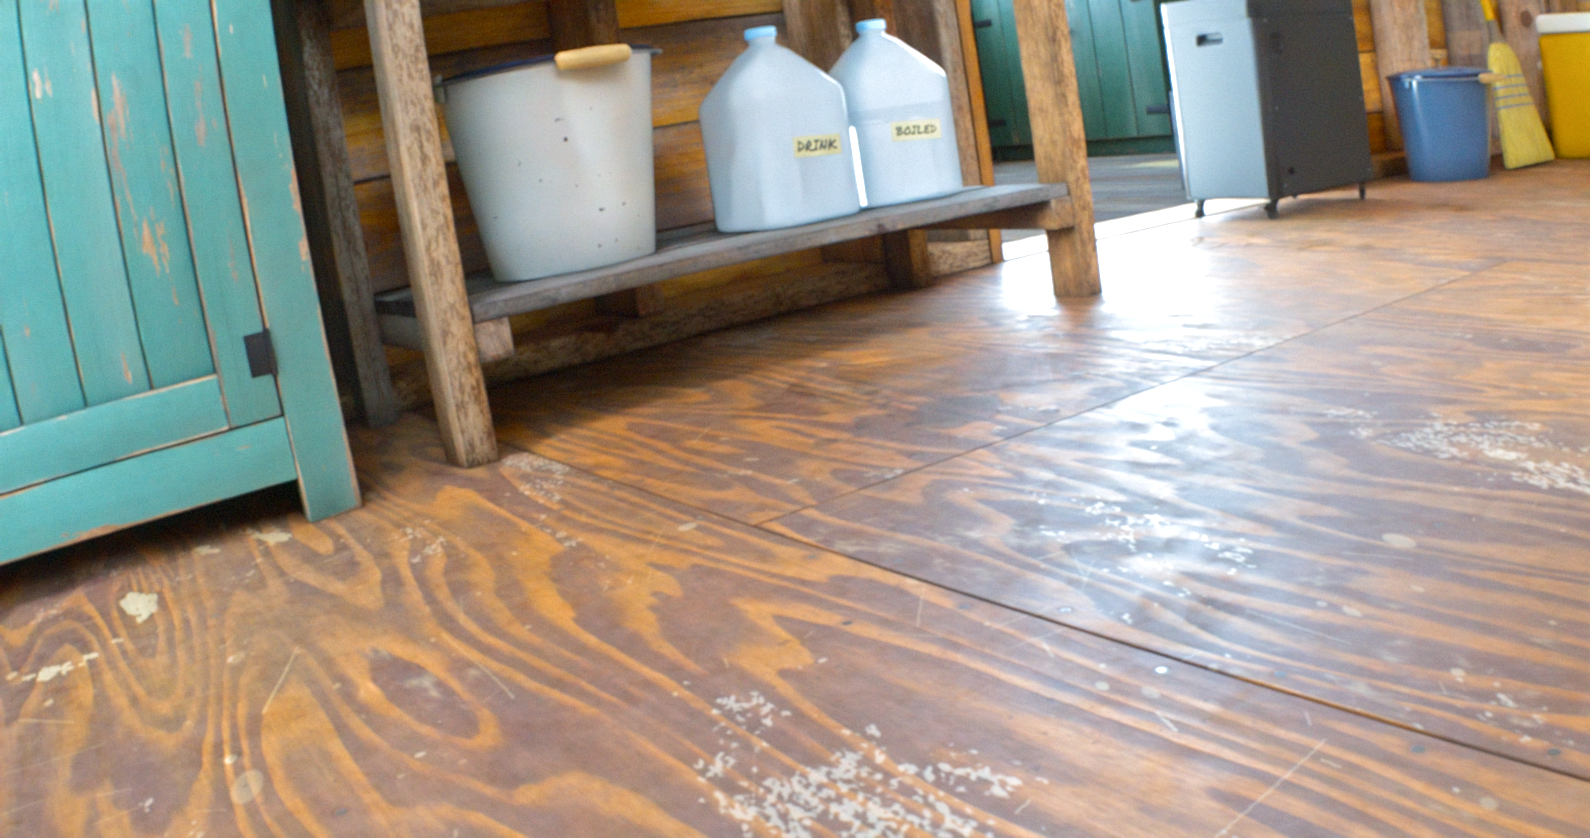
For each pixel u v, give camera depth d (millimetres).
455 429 1286
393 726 696
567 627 815
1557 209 2045
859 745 605
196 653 854
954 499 957
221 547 1133
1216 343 1346
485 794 604
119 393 1059
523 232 1433
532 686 729
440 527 1091
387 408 1600
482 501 1157
